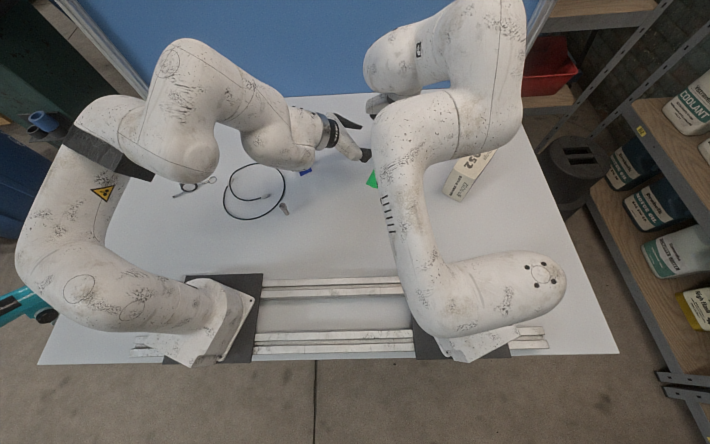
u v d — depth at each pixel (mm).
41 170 1522
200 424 1141
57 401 1208
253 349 507
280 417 1138
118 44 728
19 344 1330
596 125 1785
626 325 1230
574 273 580
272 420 1135
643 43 1523
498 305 254
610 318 1247
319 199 701
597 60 1811
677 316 1130
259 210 695
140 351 516
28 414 1191
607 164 1166
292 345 507
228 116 329
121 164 309
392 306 568
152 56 759
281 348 505
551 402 1114
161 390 1207
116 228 692
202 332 448
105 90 1246
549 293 257
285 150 416
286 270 617
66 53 1083
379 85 407
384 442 1082
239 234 666
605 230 1340
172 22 681
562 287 262
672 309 1143
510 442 1062
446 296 252
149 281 328
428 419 1109
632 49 1581
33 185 1474
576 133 1763
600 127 1336
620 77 1661
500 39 239
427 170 725
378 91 439
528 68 1222
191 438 1121
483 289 257
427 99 270
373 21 688
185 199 723
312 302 581
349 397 1158
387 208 280
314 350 501
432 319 259
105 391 1217
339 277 603
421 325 279
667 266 1148
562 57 1179
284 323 564
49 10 2931
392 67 355
